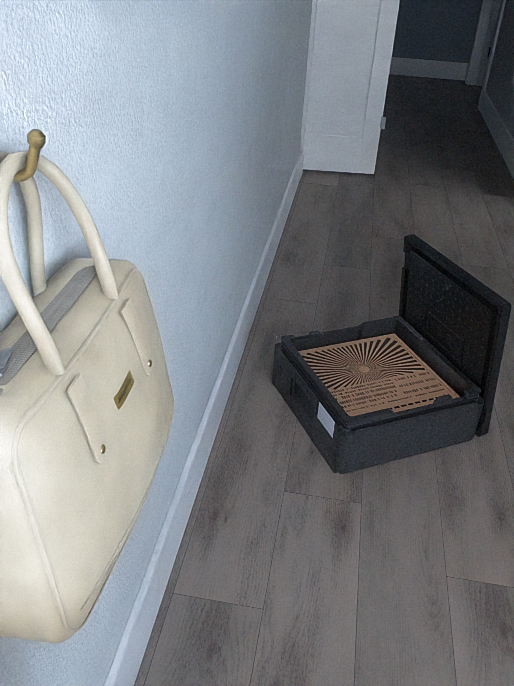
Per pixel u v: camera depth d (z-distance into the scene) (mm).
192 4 1001
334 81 3231
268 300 2306
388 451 1614
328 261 2591
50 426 447
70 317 532
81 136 660
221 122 1326
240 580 1335
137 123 822
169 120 960
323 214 2997
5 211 429
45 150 587
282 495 1536
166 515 1289
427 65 5715
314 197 3172
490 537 1461
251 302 2065
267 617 1268
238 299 1877
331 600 1307
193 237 1211
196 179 1175
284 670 1181
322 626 1258
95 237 541
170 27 906
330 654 1211
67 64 608
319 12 3064
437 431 1647
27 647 692
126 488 552
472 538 1456
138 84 807
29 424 431
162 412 640
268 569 1361
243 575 1345
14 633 495
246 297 2033
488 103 4511
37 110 563
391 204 3145
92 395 499
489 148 4020
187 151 1086
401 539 1444
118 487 536
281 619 1266
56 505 456
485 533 1470
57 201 625
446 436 1672
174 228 1068
